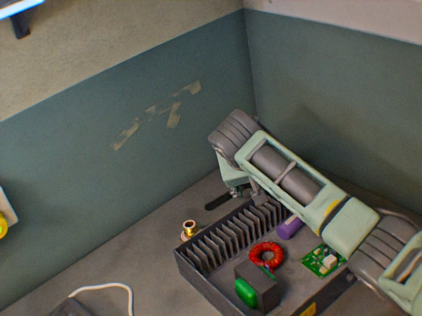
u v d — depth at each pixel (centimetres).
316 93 93.4
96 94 81.8
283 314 73.8
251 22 97.7
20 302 85.3
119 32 80.0
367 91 82.5
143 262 89.2
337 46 82.7
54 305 83.5
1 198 71.4
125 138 89.8
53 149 80.1
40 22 69.8
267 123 111.9
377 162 89.3
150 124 92.6
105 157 88.3
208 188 104.7
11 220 74.1
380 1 59.0
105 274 88.2
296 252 84.3
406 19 57.3
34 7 57.8
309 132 101.3
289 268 81.5
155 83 89.6
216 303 75.4
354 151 93.0
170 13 85.6
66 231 88.5
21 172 77.4
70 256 91.3
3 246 80.1
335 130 94.4
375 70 78.6
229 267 84.2
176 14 86.6
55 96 76.6
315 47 87.1
